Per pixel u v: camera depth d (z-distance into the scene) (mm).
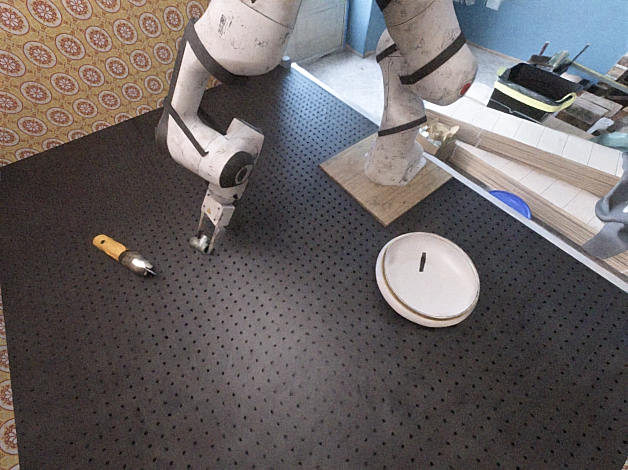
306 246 715
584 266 668
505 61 2989
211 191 617
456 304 593
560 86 1871
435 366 552
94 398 533
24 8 711
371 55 3130
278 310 622
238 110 1062
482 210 769
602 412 506
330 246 720
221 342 586
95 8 788
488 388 530
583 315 603
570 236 1659
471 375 542
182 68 389
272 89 1142
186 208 794
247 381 544
